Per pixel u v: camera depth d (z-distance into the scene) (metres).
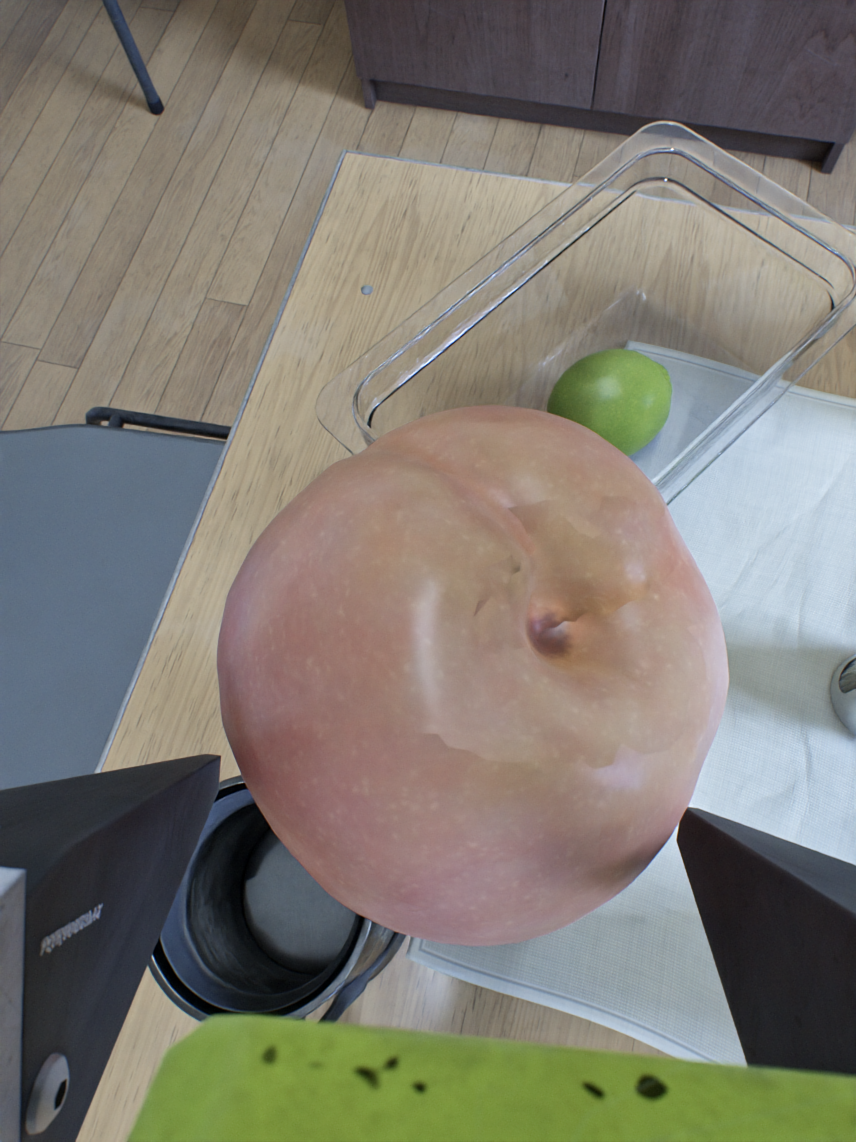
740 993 0.098
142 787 0.096
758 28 1.236
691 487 0.468
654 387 0.432
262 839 0.410
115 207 1.536
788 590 0.443
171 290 1.457
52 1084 0.069
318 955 0.390
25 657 0.762
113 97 1.642
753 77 1.308
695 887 0.116
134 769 0.106
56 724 0.735
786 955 0.088
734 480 0.468
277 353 0.522
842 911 0.079
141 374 1.396
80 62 1.685
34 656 0.762
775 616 0.438
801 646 0.431
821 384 0.489
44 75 1.678
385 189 0.565
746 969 0.097
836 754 0.411
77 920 0.072
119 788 0.094
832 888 0.085
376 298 0.532
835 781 0.406
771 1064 0.089
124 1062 0.383
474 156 1.525
